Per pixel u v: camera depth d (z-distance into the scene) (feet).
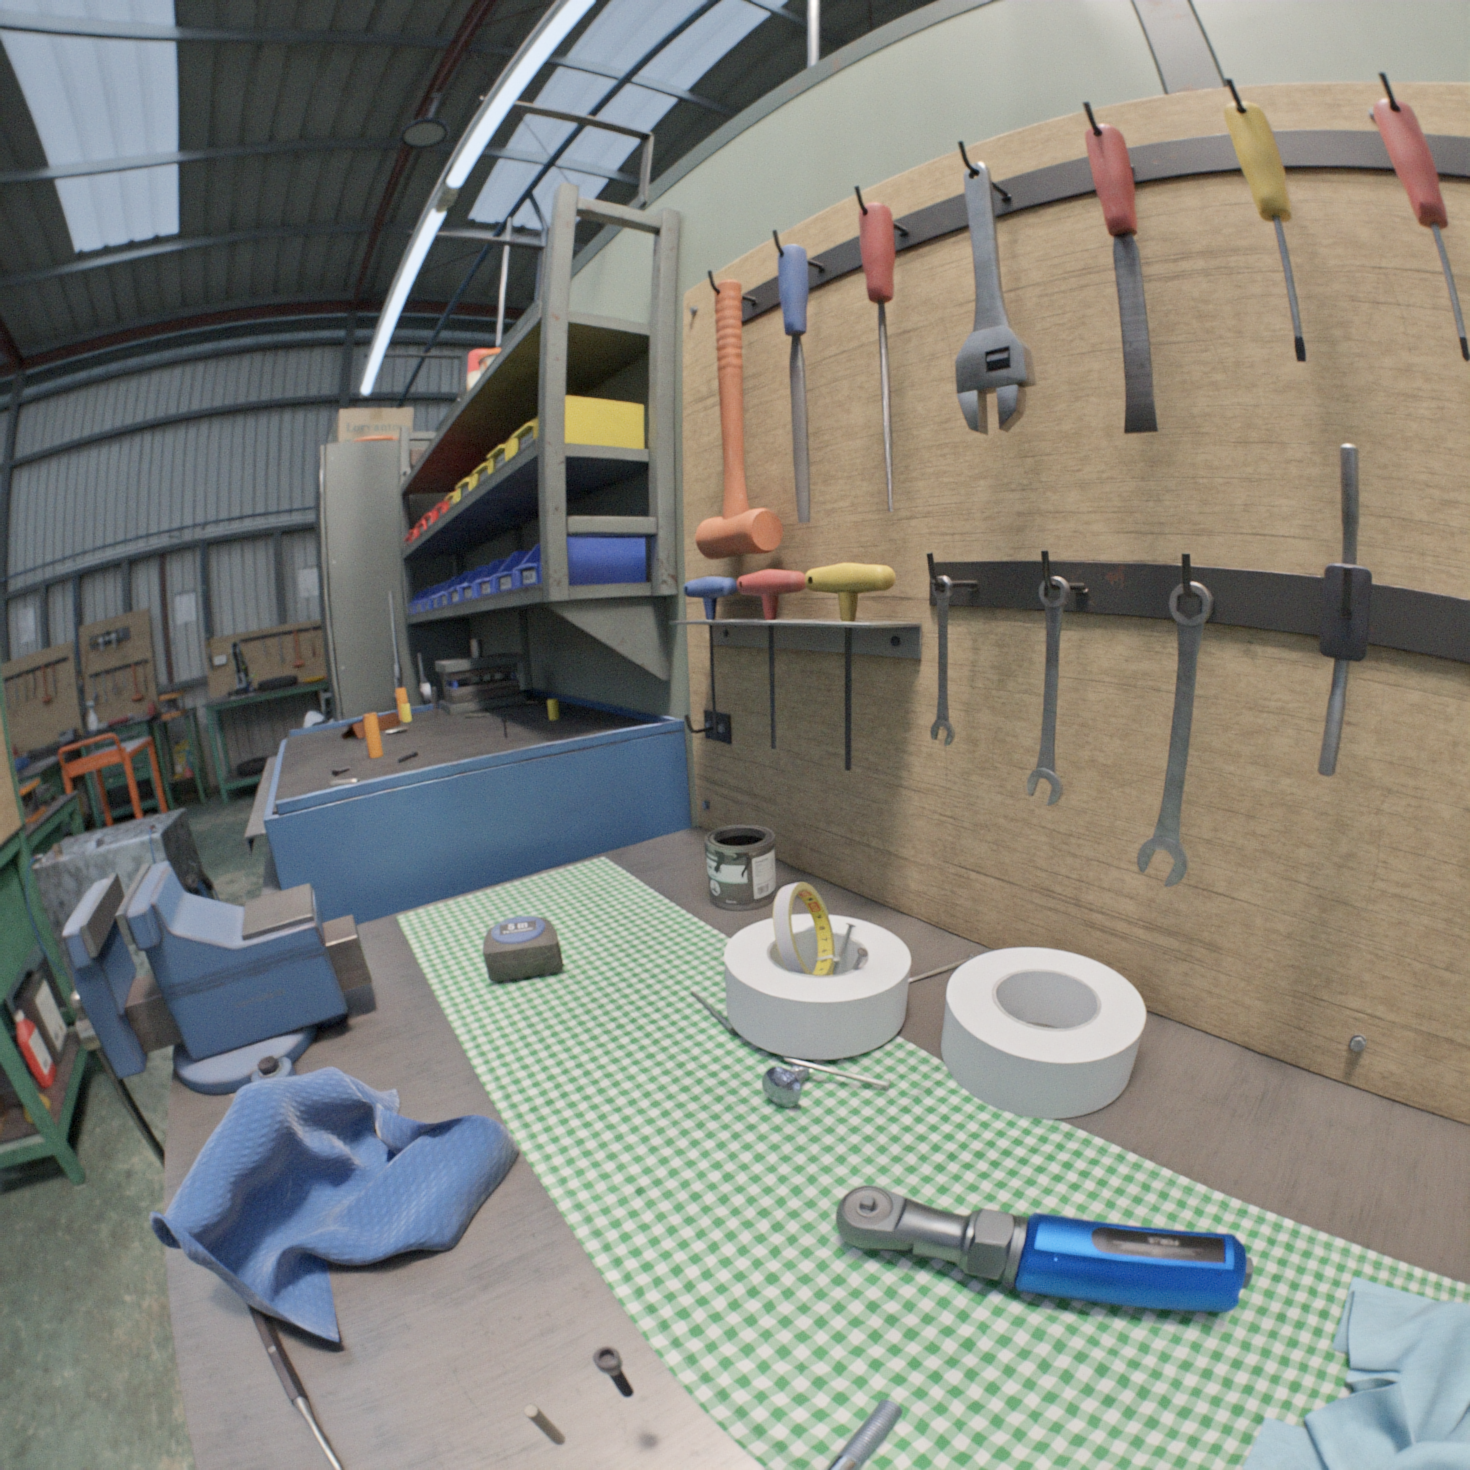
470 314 15.849
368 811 2.162
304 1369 0.559
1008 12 0.985
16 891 2.817
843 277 1.758
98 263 4.520
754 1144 1.234
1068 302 1.297
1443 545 0.865
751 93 9.613
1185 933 1.503
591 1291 0.871
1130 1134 1.202
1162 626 1.390
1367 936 1.150
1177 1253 0.768
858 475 1.944
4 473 5.796
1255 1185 1.003
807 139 1.738
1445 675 0.931
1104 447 1.367
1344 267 0.786
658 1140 1.233
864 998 1.449
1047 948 1.832
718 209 2.179
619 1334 0.797
